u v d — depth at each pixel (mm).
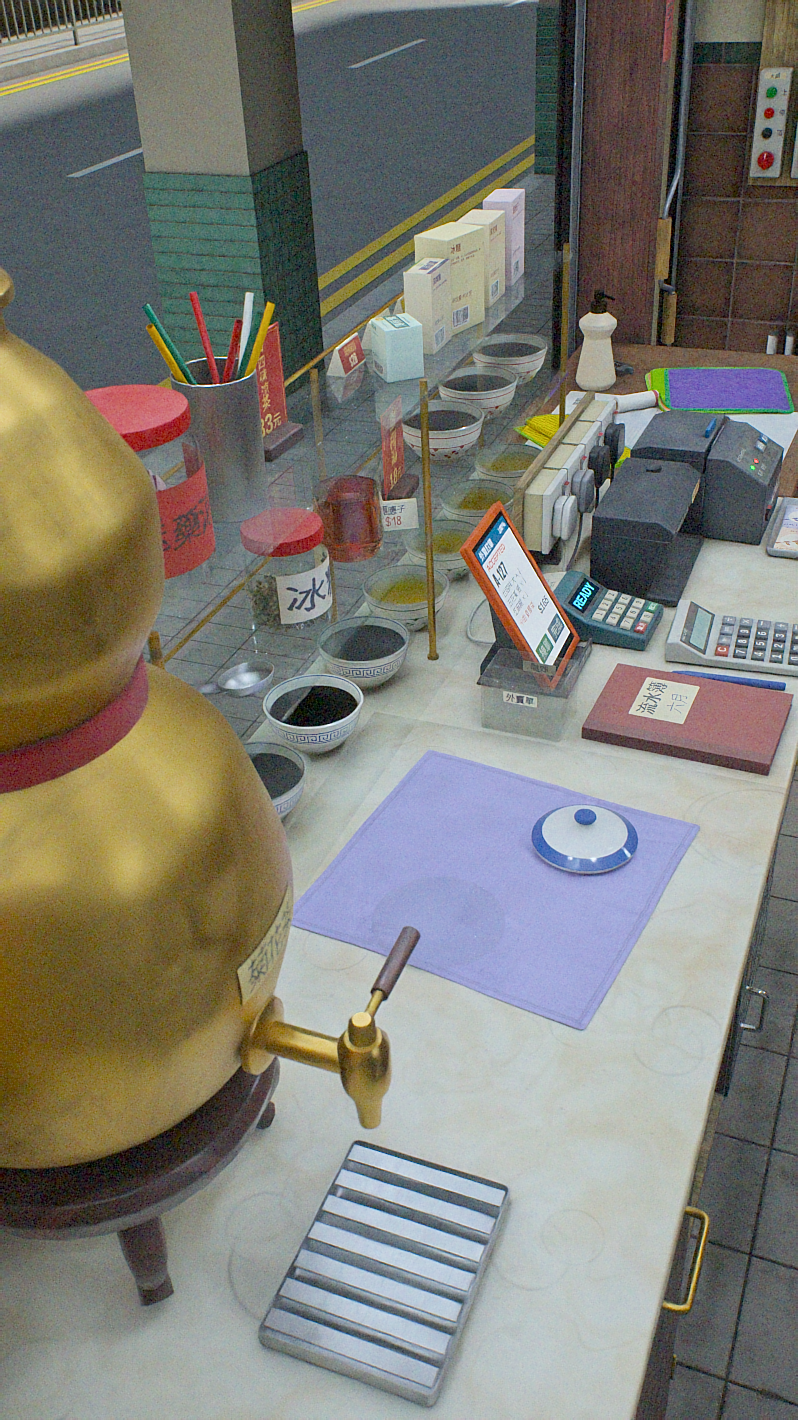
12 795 708
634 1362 882
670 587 1744
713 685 1537
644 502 1717
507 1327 906
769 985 2372
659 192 2512
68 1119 757
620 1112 1052
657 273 2507
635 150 2431
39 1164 799
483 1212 981
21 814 707
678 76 3284
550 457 1808
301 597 1334
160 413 1010
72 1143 782
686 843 1323
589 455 1864
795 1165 2054
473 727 1517
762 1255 1929
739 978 1171
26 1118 747
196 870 749
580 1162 1014
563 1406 860
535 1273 939
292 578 1319
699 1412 1746
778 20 3132
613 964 1188
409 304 1530
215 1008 772
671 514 1696
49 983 709
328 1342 887
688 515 1877
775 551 1824
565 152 2475
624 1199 986
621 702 1517
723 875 1282
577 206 2520
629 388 2411
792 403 2298
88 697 701
